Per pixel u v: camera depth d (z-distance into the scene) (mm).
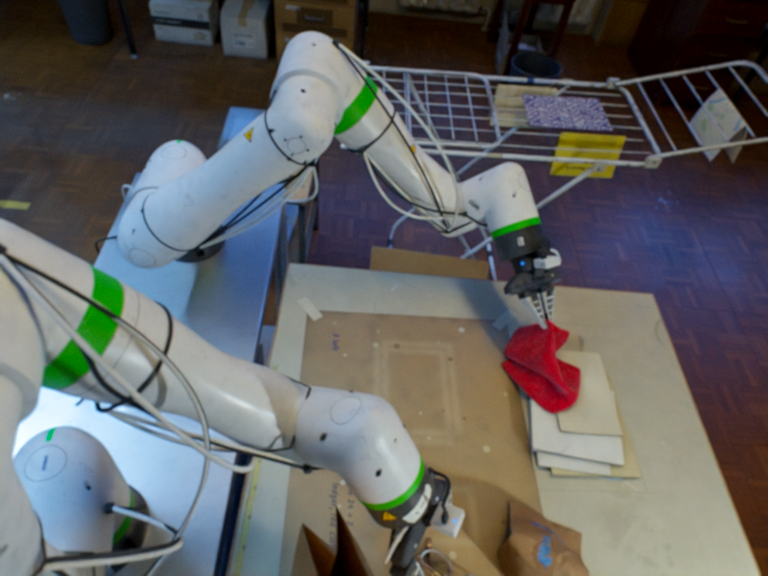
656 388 1246
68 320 512
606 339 1324
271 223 1449
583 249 2650
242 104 3171
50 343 503
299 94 893
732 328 2412
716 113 1897
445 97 3424
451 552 981
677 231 2799
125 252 1085
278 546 962
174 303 1254
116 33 3544
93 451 788
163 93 3166
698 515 1068
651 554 1012
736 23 3157
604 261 2610
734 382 2228
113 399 583
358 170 2882
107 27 3407
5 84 3074
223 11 3360
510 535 933
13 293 462
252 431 717
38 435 780
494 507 1039
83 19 3288
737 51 3271
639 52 3822
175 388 617
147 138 2889
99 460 788
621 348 1310
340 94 956
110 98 3085
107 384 478
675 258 2668
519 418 1164
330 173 2845
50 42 3397
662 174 3105
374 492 729
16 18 3540
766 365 2298
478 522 1018
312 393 769
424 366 1226
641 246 2702
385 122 1078
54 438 773
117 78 3219
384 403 721
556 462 1094
